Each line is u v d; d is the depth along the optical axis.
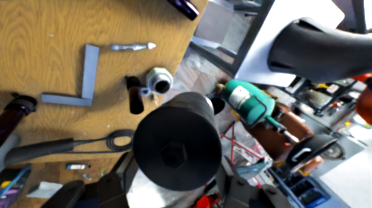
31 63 0.278
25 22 0.241
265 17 0.449
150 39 0.337
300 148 0.942
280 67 0.553
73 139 0.428
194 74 1.565
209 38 1.094
